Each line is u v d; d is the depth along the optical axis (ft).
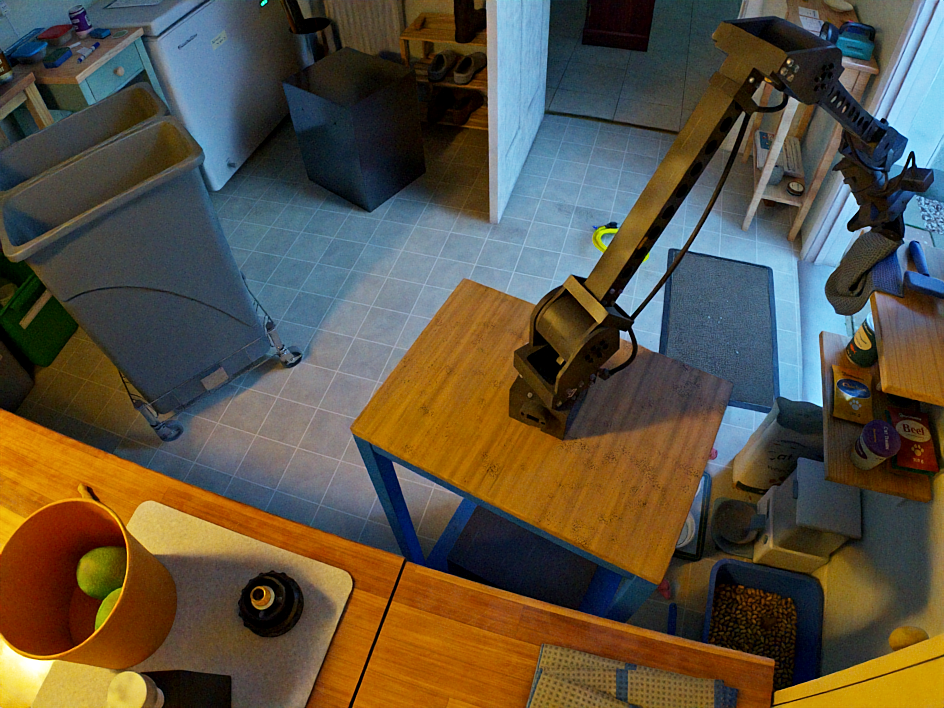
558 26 11.562
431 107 8.707
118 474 2.561
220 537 2.369
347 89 7.078
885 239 3.197
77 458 2.614
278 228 8.028
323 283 7.360
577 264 7.398
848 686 1.464
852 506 4.344
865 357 3.894
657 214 2.013
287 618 2.099
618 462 2.554
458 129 9.293
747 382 6.247
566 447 2.608
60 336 6.819
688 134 1.903
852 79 5.659
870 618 3.769
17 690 1.977
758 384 6.226
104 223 4.093
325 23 8.745
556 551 4.461
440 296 7.154
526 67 7.363
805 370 6.319
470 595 2.220
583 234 7.723
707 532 5.311
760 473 5.200
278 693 2.005
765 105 7.771
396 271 7.432
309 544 2.357
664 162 1.977
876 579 3.851
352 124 6.986
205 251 4.887
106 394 6.469
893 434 3.350
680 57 10.693
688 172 1.932
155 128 4.617
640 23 10.424
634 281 7.199
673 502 2.433
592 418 2.690
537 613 2.170
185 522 2.410
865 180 2.943
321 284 7.351
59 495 2.499
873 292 3.116
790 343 6.562
